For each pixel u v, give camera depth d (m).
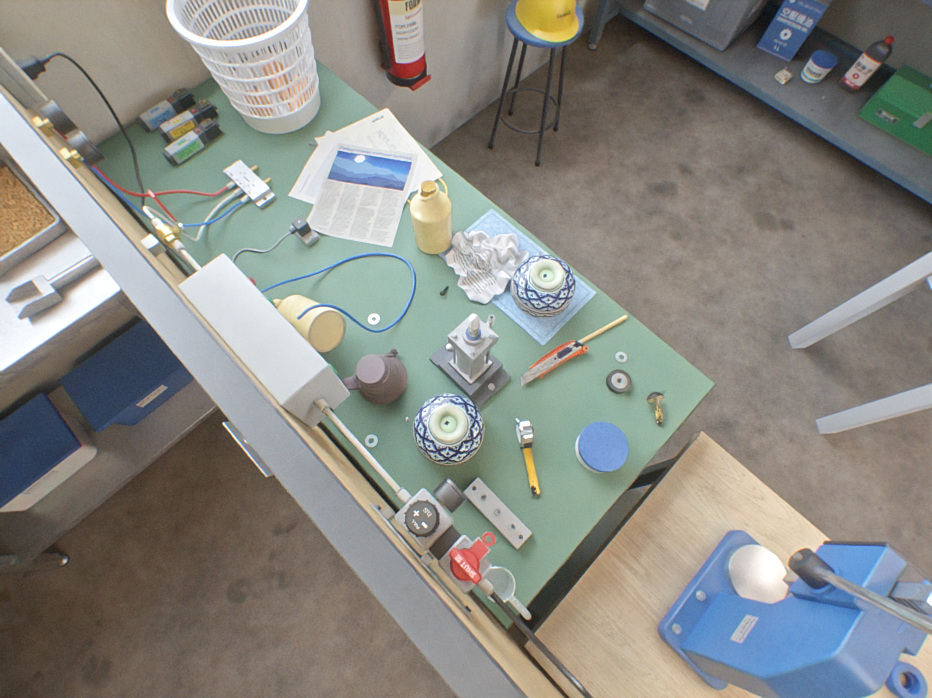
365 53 1.648
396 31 1.504
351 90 1.281
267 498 1.705
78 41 1.064
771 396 1.858
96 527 1.666
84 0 1.024
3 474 1.386
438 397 0.882
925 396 1.396
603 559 0.961
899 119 2.066
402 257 1.090
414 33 1.525
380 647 1.539
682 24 2.339
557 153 2.298
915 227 2.155
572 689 0.880
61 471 1.480
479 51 2.076
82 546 1.643
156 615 1.568
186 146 1.168
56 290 0.982
